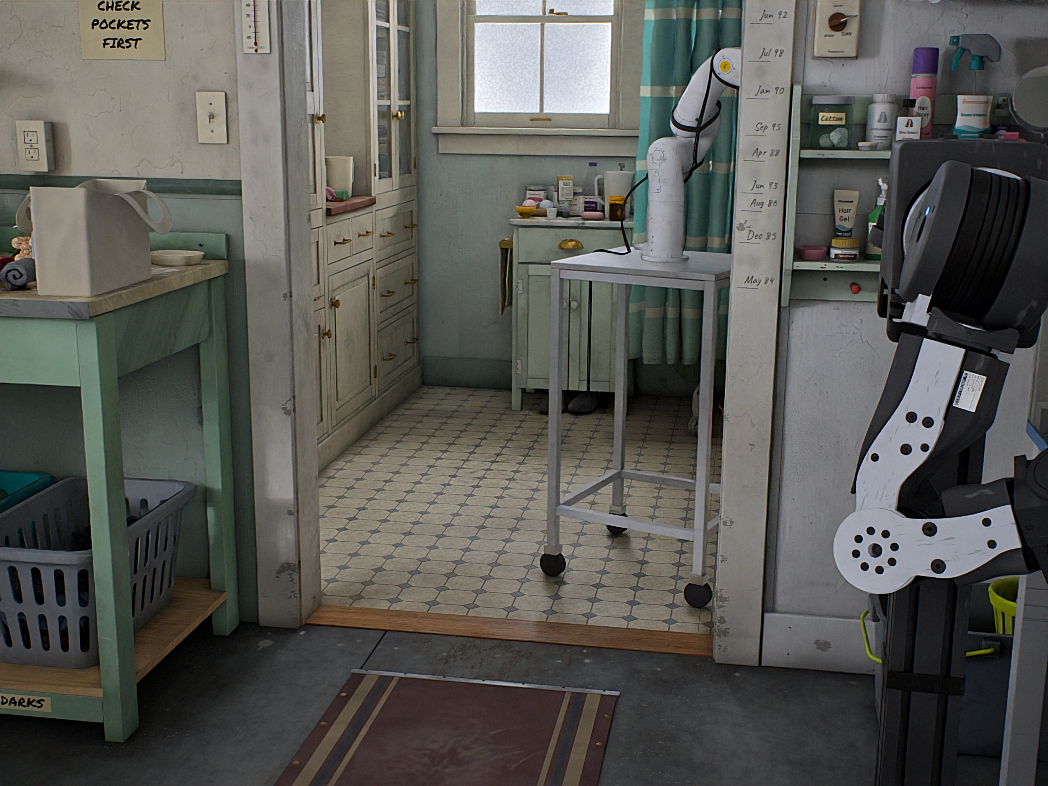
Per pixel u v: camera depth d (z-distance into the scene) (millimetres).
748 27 2628
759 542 2866
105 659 2523
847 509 2835
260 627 3120
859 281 2707
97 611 2502
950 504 852
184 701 2736
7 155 2987
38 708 2574
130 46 2877
